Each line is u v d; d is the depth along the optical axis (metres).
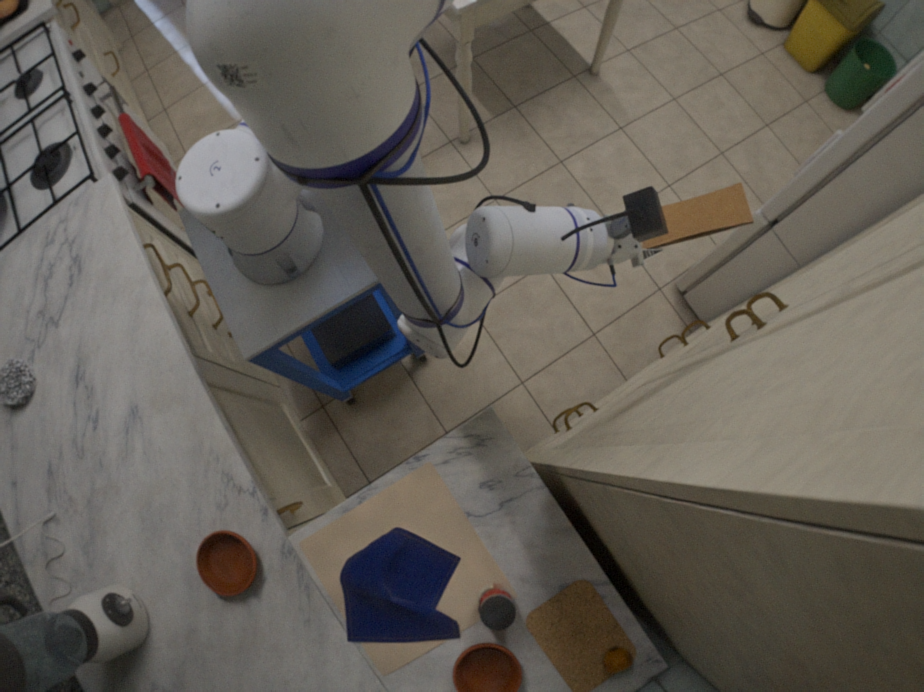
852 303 0.497
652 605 0.834
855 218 1.011
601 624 0.893
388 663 0.882
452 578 0.915
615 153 2.088
